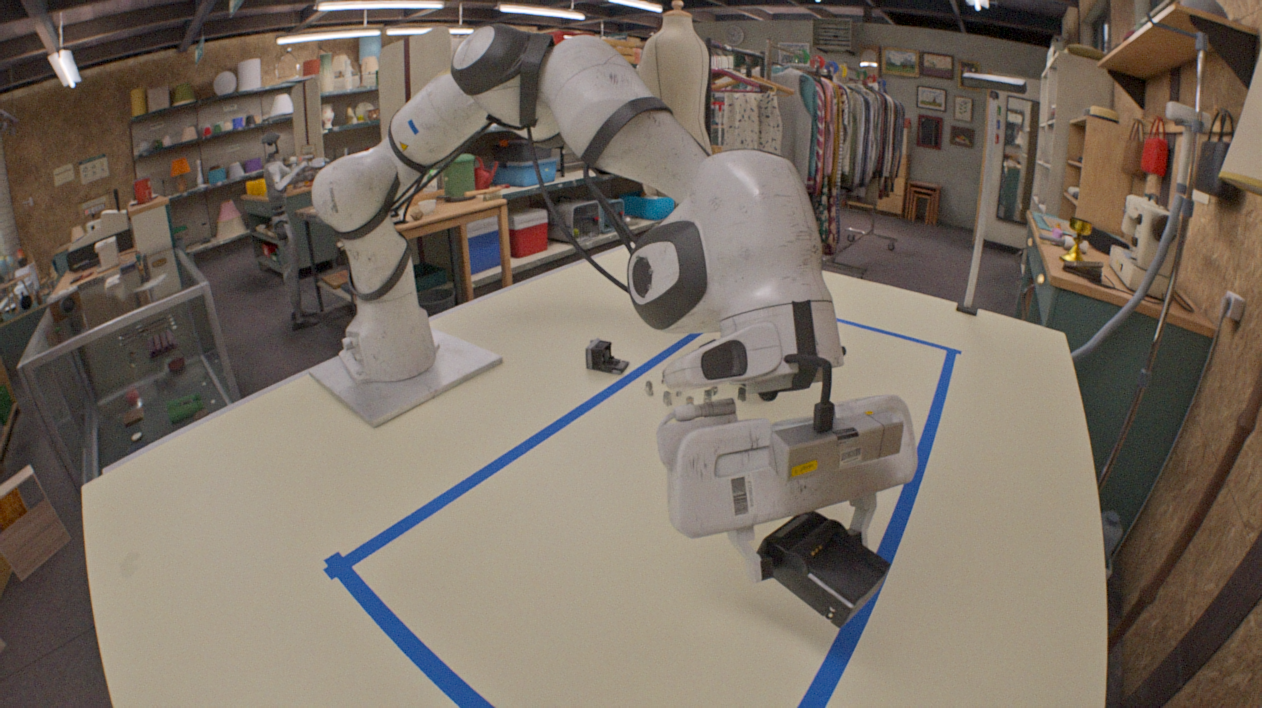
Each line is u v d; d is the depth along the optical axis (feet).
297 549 1.729
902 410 1.261
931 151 19.847
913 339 3.482
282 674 1.217
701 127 6.115
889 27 18.682
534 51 1.851
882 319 3.807
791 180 1.236
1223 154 2.602
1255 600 1.485
